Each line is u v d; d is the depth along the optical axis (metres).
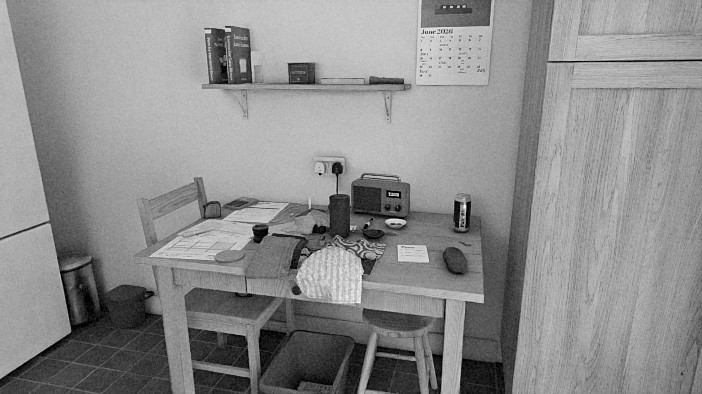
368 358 1.765
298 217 1.925
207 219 1.992
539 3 1.554
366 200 2.003
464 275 1.445
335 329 2.389
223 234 1.810
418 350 1.720
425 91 1.970
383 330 1.692
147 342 2.398
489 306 2.160
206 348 2.343
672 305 1.401
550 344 1.532
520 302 1.531
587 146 1.341
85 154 2.506
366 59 1.995
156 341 2.406
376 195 1.979
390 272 1.468
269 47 2.088
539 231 1.433
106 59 2.315
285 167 2.229
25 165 2.105
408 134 2.037
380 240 1.741
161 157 2.390
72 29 2.317
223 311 1.821
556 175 1.376
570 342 1.513
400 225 1.846
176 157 2.367
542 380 1.574
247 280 1.590
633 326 1.448
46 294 2.255
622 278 1.417
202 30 2.146
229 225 1.913
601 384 1.525
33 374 2.155
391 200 1.960
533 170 1.426
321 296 1.429
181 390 1.795
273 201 2.295
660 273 1.385
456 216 1.809
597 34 1.253
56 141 2.531
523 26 1.810
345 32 1.986
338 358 2.036
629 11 1.227
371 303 1.493
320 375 2.071
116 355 2.291
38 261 2.200
